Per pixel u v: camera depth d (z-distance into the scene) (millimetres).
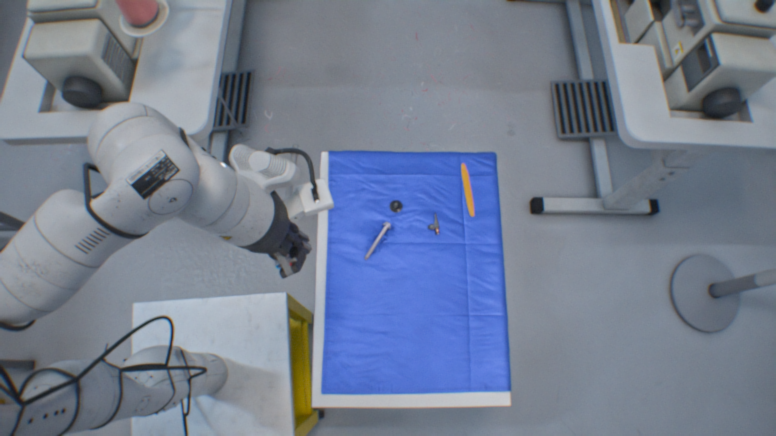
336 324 963
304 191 557
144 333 1071
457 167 1067
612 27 1123
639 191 1557
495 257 1008
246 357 1064
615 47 1106
